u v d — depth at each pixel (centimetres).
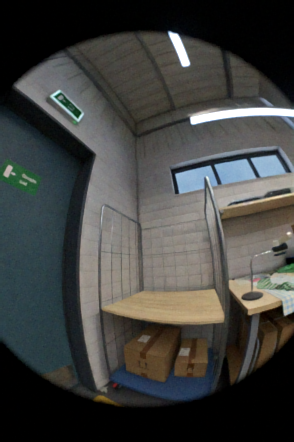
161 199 152.0
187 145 158.6
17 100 30.3
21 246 49.1
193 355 54.0
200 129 164.0
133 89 164.1
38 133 60.5
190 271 113.3
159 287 121.7
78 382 34.5
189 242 122.6
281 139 89.0
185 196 139.2
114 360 62.2
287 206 78.6
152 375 44.7
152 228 146.0
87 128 92.1
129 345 64.8
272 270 71.6
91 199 90.6
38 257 57.9
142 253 134.9
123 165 147.9
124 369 54.6
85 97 95.2
